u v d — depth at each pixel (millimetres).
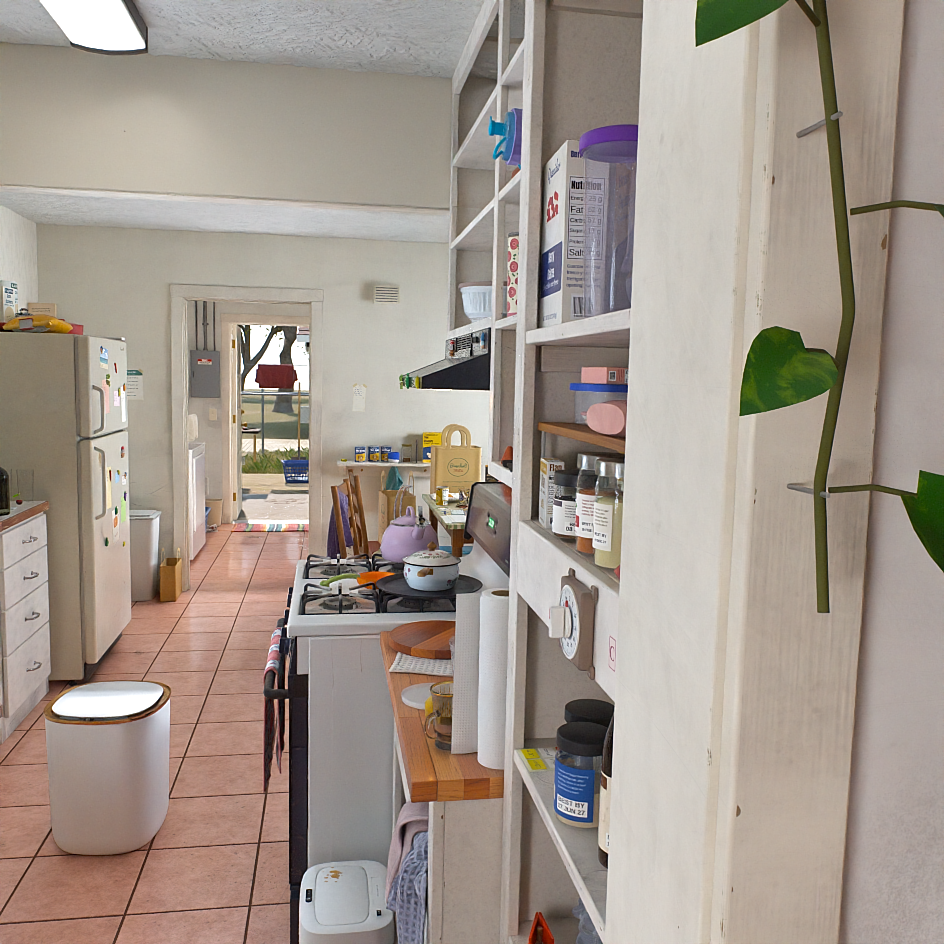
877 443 458
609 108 1258
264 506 9974
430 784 1343
